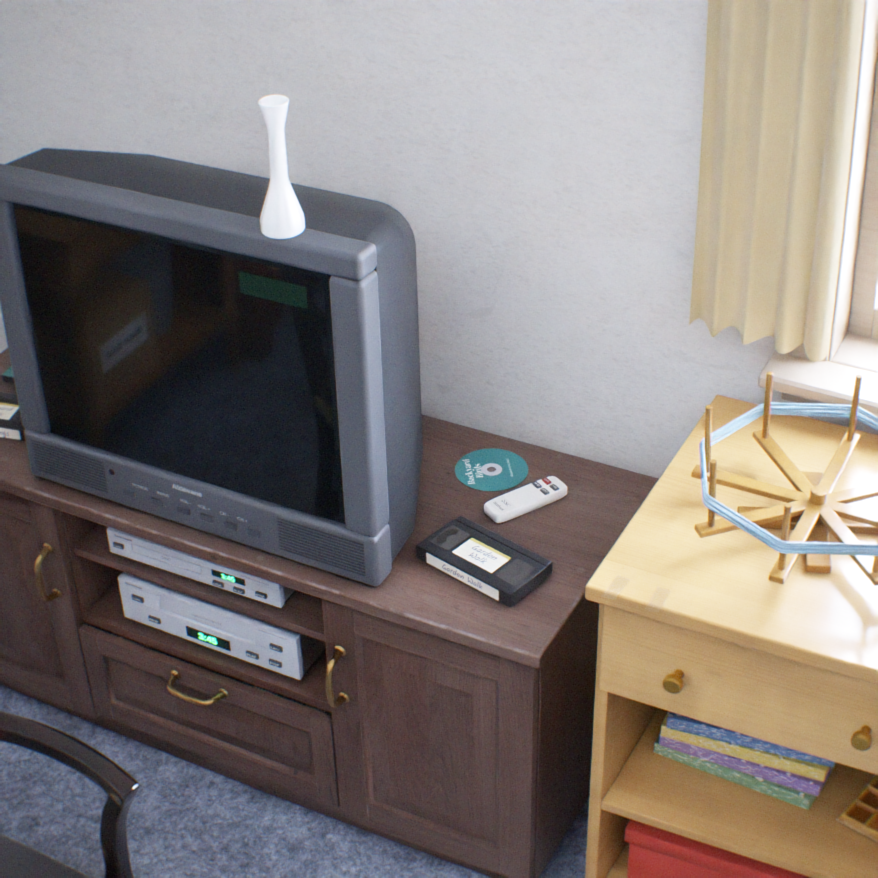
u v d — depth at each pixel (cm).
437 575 254.4
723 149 239.8
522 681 244.8
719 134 240.1
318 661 280.3
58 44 295.3
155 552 276.1
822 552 214.5
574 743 270.9
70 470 270.8
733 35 229.4
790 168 238.6
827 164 233.4
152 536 265.2
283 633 271.5
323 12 265.7
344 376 231.5
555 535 261.9
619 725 246.4
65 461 270.1
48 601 285.3
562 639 250.5
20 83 304.7
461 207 273.6
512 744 253.2
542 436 291.1
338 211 232.2
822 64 227.0
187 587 274.8
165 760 305.2
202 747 291.9
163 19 281.3
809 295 248.2
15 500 279.8
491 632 243.3
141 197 236.0
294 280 227.5
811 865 236.3
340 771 276.7
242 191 238.2
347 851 286.5
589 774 284.4
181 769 303.2
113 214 235.9
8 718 221.9
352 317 225.3
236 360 240.6
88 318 250.7
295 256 224.3
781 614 216.9
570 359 279.6
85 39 291.7
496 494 271.1
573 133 256.5
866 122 239.6
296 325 231.6
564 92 253.3
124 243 238.9
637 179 255.5
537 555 254.0
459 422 298.2
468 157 267.8
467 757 259.8
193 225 229.9
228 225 228.0
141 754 306.5
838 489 239.3
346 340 227.9
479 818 266.9
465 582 252.2
